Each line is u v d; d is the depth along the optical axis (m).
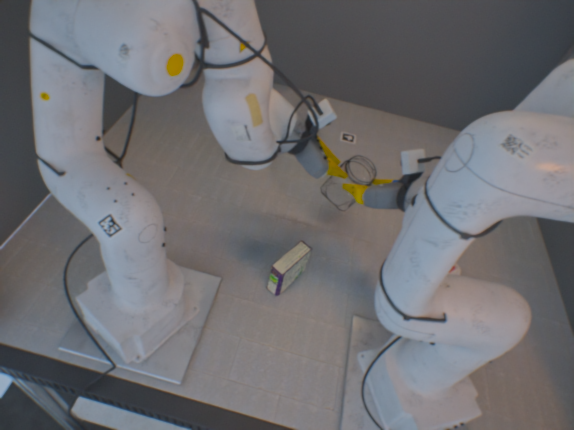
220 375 0.604
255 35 0.410
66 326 0.618
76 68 0.407
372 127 1.125
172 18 0.324
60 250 0.706
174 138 0.960
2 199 0.665
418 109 1.160
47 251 0.701
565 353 0.723
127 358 0.572
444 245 0.325
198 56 0.430
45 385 0.597
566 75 0.338
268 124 0.485
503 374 0.677
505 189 0.280
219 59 0.411
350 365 0.636
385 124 1.146
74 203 0.446
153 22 0.314
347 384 0.615
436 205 0.324
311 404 0.596
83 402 1.148
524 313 0.416
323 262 0.778
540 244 0.907
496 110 1.110
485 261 0.846
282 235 0.808
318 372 0.630
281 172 0.937
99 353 0.589
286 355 0.641
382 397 0.581
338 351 0.659
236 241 0.780
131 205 0.430
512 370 0.684
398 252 0.384
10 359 0.577
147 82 0.336
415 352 0.527
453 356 0.467
